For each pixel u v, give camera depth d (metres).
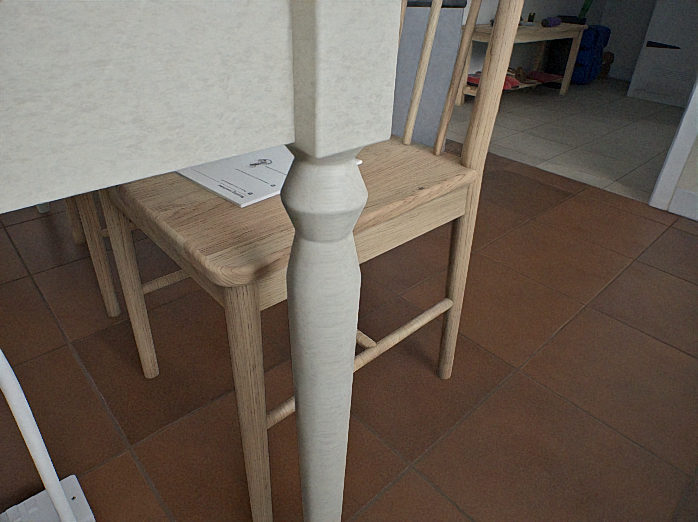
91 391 0.866
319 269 0.337
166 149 0.230
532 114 2.742
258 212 0.522
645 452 0.796
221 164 0.631
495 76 0.608
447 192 0.630
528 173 1.914
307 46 0.246
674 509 0.709
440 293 1.176
